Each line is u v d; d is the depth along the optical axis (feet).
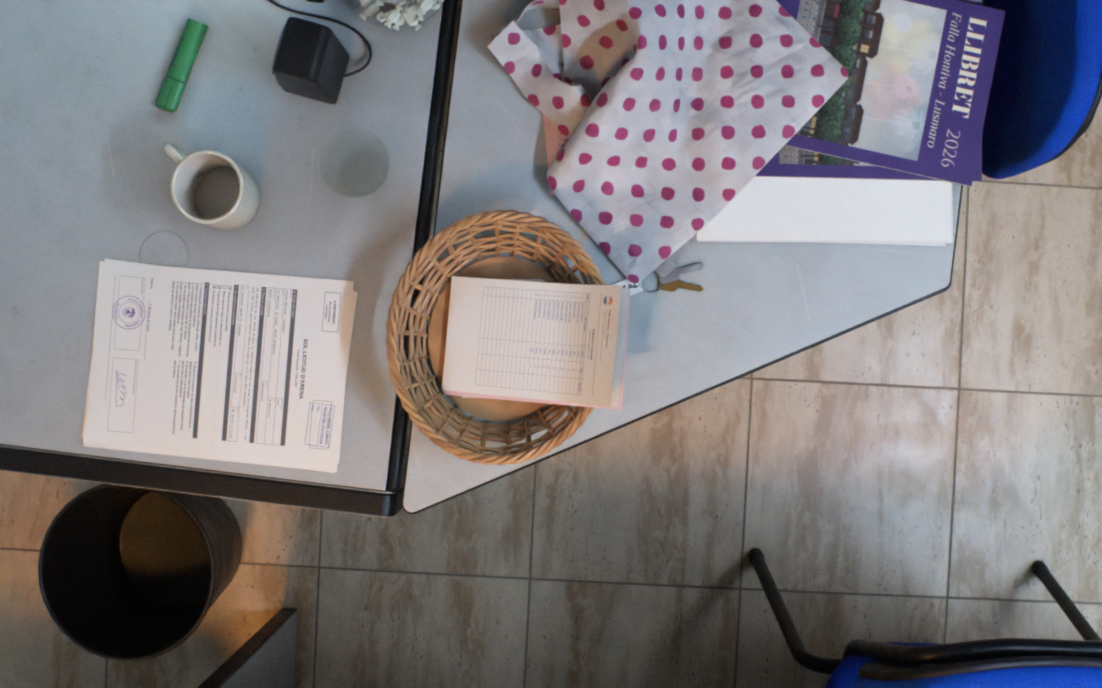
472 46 5.062
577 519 7.490
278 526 7.490
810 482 7.490
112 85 5.062
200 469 5.081
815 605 7.490
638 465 7.490
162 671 7.490
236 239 5.062
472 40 5.062
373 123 5.062
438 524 7.490
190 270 5.057
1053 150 5.081
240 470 5.062
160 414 5.057
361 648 7.490
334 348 5.057
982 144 5.572
